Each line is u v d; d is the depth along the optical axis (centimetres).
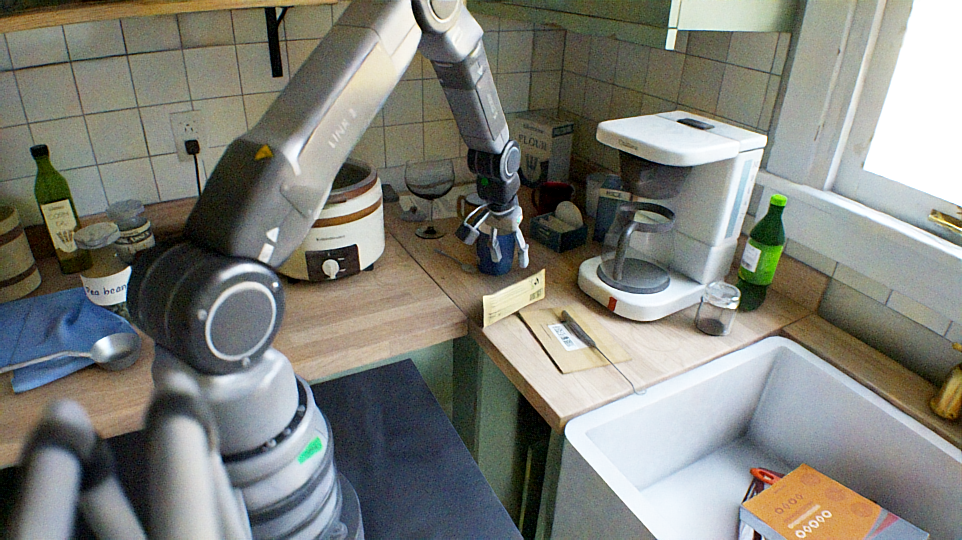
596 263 110.1
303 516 51.2
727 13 87.4
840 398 88.5
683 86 122.1
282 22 118.3
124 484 68.1
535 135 148.9
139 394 79.9
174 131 117.7
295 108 45.4
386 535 64.1
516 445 121.1
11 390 78.7
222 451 45.4
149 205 122.3
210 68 115.7
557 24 106.4
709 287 96.3
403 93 139.4
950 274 80.9
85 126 108.8
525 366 88.5
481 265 113.1
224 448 45.2
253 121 125.4
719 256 101.5
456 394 119.8
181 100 115.9
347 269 106.4
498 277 113.0
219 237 41.6
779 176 105.2
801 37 94.0
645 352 92.5
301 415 50.4
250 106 123.5
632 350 92.9
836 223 97.0
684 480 98.4
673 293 100.9
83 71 104.0
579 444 75.7
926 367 88.4
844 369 89.8
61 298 101.1
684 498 94.9
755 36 103.3
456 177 159.3
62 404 19.9
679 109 124.7
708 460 102.5
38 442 17.3
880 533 68.6
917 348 89.3
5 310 96.8
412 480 71.2
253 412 45.0
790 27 96.3
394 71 50.6
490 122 69.2
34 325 93.2
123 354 87.1
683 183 92.4
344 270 106.2
